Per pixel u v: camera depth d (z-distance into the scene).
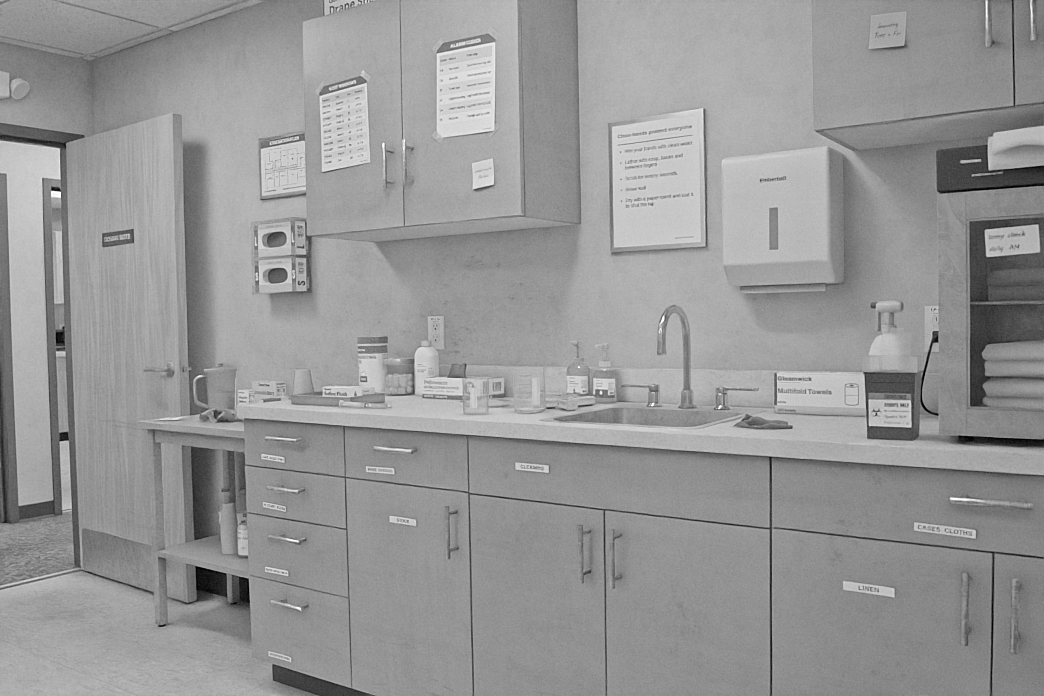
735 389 2.419
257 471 2.857
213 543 3.618
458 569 2.403
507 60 2.584
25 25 3.812
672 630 2.052
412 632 2.506
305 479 2.730
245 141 3.740
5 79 3.983
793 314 2.468
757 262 2.386
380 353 3.186
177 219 3.747
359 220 2.940
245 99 3.732
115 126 4.283
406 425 2.455
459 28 2.678
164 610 3.526
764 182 2.366
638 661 2.105
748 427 2.055
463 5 2.667
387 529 2.545
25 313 5.478
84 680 2.989
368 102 2.898
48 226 5.578
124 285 3.990
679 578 2.038
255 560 2.881
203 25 3.875
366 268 3.372
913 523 1.747
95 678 3.006
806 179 2.303
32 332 5.514
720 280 2.584
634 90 2.715
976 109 1.900
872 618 1.798
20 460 5.455
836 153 2.317
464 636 2.401
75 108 4.322
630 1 2.711
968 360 1.714
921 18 1.954
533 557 2.264
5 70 4.049
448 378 2.958
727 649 1.978
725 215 2.431
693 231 2.612
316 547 2.715
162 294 3.811
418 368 3.085
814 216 2.295
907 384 1.792
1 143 5.350
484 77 2.632
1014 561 1.647
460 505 2.391
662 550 2.059
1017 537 1.643
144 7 3.648
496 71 2.608
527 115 2.599
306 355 3.576
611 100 2.761
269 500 2.829
